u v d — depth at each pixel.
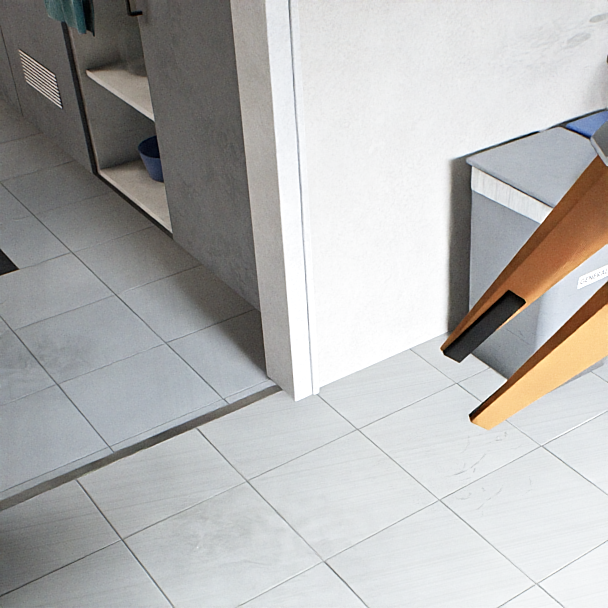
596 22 2.291
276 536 2.024
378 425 2.293
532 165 2.142
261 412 2.334
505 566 1.954
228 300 2.710
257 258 2.214
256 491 2.129
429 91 2.106
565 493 2.111
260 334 2.583
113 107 3.033
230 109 2.196
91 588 1.922
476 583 1.921
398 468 2.178
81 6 2.472
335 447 2.234
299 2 1.808
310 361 2.318
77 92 2.961
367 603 1.886
